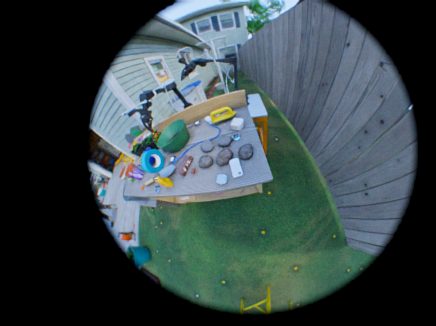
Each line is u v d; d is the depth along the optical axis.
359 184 0.433
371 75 0.177
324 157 0.879
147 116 0.275
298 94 1.034
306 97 0.909
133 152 0.403
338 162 0.675
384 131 0.214
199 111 0.535
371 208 0.281
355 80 0.298
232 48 4.485
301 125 1.215
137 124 0.780
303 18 0.287
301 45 0.552
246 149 0.352
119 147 0.814
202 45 2.732
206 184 0.313
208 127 0.511
